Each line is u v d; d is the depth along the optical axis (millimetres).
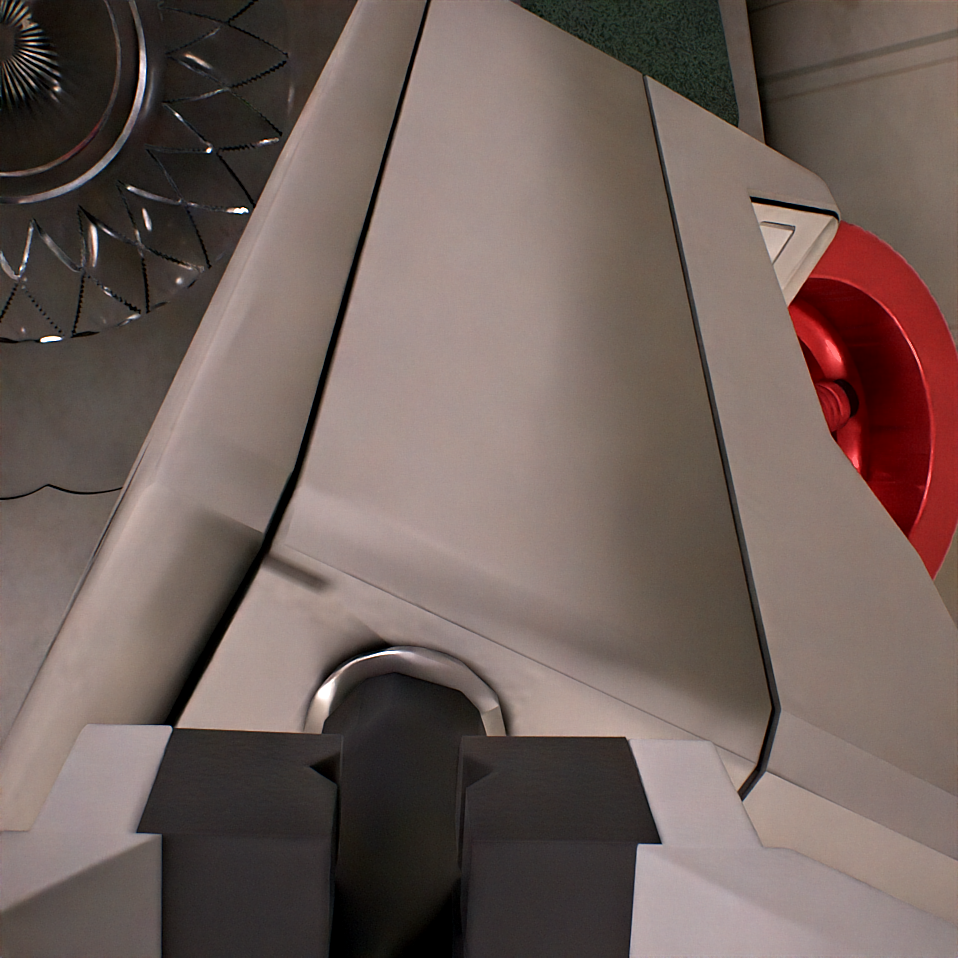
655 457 154
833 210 287
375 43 223
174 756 91
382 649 120
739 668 129
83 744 92
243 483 118
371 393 136
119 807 84
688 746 96
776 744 125
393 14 240
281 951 84
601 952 85
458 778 99
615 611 126
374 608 118
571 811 87
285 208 160
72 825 82
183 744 93
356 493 121
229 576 118
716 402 174
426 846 104
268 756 92
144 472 119
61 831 81
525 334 163
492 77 238
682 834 84
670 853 82
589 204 211
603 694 121
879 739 131
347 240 161
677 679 124
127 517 118
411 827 105
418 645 120
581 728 123
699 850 83
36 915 74
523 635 121
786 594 144
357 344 142
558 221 198
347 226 164
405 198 178
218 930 83
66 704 124
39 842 80
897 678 142
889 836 127
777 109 528
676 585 135
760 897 77
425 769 110
